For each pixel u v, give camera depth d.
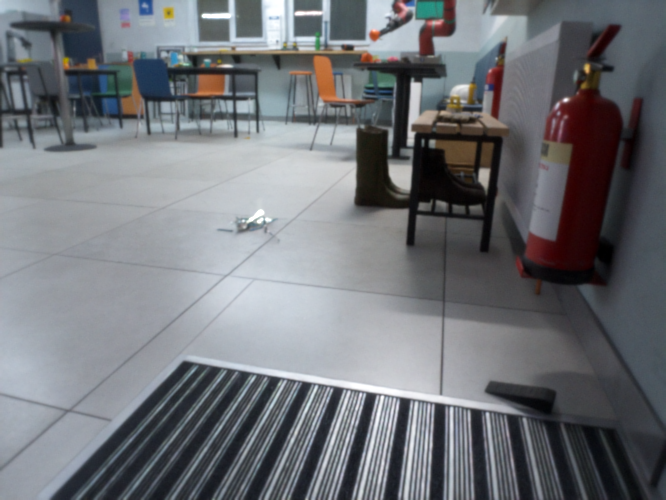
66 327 1.100
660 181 0.769
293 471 0.706
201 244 1.693
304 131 5.880
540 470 0.712
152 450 0.735
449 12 3.634
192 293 1.297
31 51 7.427
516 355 1.022
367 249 1.674
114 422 0.793
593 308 1.039
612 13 1.070
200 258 1.558
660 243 0.751
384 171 2.377
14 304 1.206
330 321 1.159
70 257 1.543
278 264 1.520
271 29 6.917
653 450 0.676
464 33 6.370
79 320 1.134
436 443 0.764
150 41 7.487
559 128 0.894
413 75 5.428
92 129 5.864
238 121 7.317
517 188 1.587
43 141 4.631
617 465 0.718
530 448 0.757
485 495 0.663
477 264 1.551
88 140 4.723
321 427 0.797
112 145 4.350
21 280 1.355
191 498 0.654
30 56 7.429
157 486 0.667
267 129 6.066
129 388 0.885
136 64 4.695
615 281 0.927
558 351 1.038
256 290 1.325
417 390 0.899
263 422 0.810
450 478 0.697
